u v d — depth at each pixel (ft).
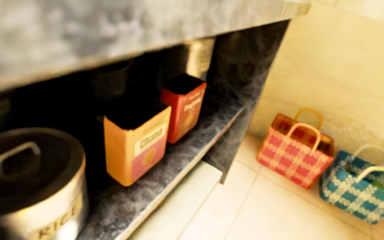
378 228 3.551
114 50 0.295
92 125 1.763
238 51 2.476
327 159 3.473
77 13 0.230
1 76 0.194
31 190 0.802
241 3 0.601
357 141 3.902
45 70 0.227
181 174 1.610
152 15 0.328
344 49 3.450
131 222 1.229
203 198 2.890
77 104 1.860
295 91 4.068
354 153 4.008
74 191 0.942
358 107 3.681
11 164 0.859
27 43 0.201
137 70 2.725
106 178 1.412
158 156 1.578
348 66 3.516
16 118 1.435
